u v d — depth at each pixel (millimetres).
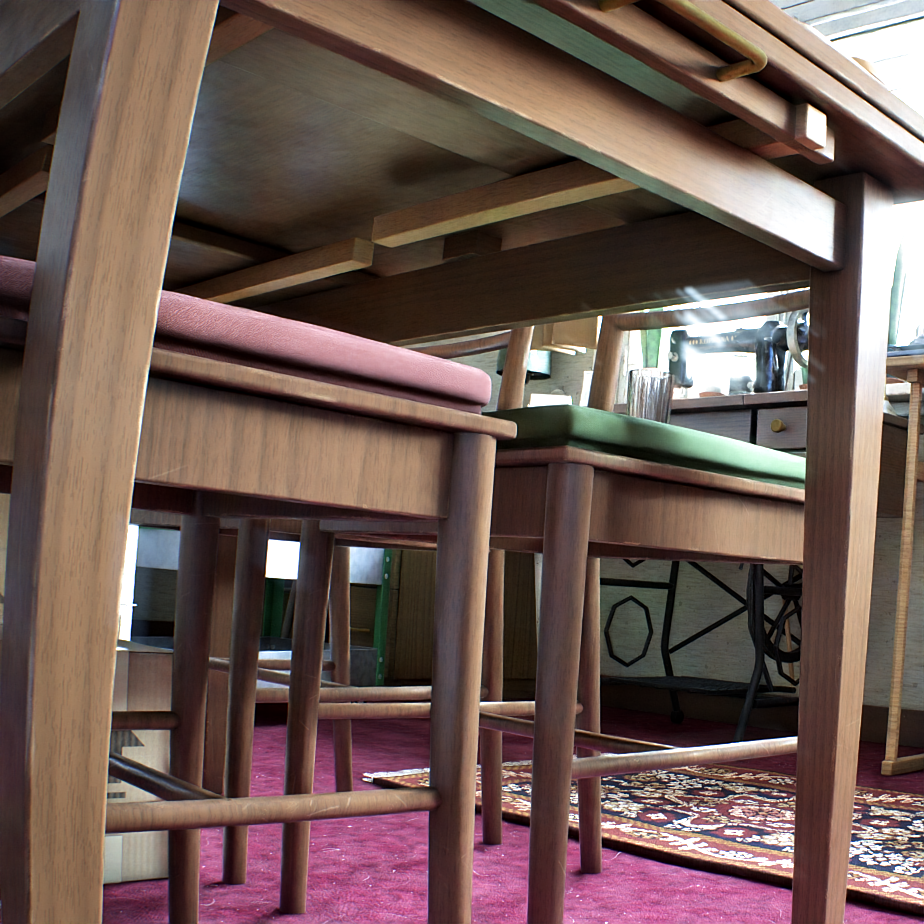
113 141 480
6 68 626
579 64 746
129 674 1099
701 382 3417
